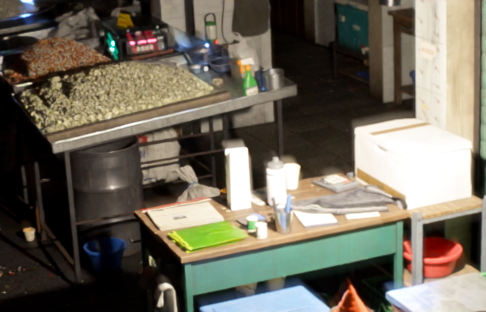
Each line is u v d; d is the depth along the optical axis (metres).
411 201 4.431
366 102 8.794
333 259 4.311
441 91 4.690
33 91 6.478
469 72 4.669
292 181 4.672
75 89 6.082
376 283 4.971
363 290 4.922
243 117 8.434
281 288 4.706
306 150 7.758
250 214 4.418
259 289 4.770
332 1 10.556
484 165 4.744
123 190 6.090
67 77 6.347
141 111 5.818
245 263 4.207
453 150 4.427
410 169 4.394
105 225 6.120
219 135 8.287
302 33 11.288
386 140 4.554
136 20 7.312
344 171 7.263
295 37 11.343
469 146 4.444
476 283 3.507
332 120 8.400
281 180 4.466
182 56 6.785
